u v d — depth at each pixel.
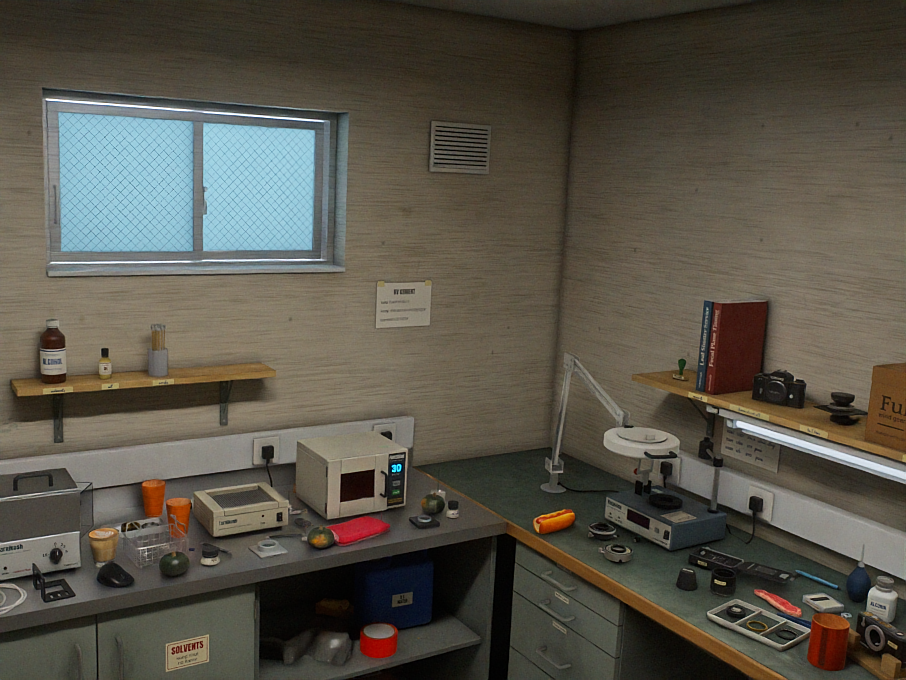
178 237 2.819
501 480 3.176
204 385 2.836
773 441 2.491
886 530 2.374
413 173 3.088
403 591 2.911
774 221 2.665
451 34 3.074
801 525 2.585
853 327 2.469
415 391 3.240
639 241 3.131
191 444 2.798
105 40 2.524
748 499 2.725
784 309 2.652
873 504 2.446
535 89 3.286
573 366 2.923
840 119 2.470
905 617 2.284
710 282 2.878
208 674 2.391
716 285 2.858
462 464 3.332
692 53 2.892
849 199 2.460
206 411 2.854
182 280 2.746
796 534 2.600
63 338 2.511
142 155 2.723
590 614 2.523
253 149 2.927
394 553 2.603
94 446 2.695
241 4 2.698
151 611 2.282
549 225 3.421
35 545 2.259
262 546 2.478
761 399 2.568
